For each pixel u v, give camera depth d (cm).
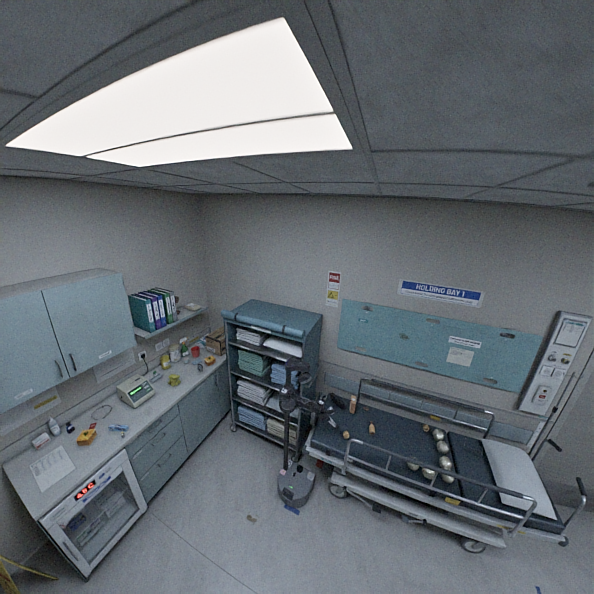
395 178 107.1
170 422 196.8
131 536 163.9
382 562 161.9
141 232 201.6
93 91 35.7
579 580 131.3
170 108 45.3
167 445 196.5
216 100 42.1
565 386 165.7
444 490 150.6
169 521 178.2
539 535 126.1
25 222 125.5
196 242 266.5
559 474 185.2
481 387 193.3
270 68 32.0
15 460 126.8
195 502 194.7
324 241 214.5
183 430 213.8
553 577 139.4
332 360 247.9
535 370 169.4
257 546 168.8
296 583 149.0
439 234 175.4
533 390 172.6
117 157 86.9
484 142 52.4
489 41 22.6
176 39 25.1
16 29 18.6
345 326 226.3
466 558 161.5
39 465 127.8
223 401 272.7
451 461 171.1
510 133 45.3
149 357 229.5
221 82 35.9
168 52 27.4
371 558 164.4
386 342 213.7
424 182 110.3
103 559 146.1
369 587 147.7
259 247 245.0
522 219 151.0
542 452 184.4
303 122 51.2
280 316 219.7
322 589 146.4
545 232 147.3
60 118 46.7
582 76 23.8
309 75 33.3
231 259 264.8
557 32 18.7
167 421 193.3
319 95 39.0
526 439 186.2
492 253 164.3
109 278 154.2
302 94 39.0
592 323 148.2
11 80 28.7
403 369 218.3
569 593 125.4
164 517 180.5
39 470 124.9
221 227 257.9
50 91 33.9
